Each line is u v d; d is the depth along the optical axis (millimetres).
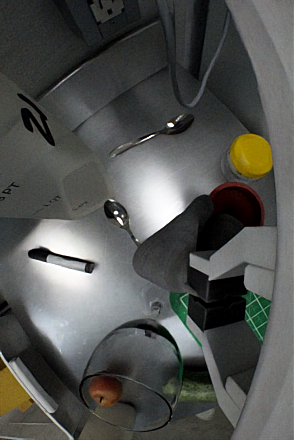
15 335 317
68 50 167
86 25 114
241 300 54
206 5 192
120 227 273
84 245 287
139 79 269
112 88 257
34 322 307
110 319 277
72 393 292
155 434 1111
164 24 79
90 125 291
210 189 253
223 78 268
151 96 272
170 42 93
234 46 190
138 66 239
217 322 52
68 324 292
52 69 180
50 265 299
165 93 268
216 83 296
